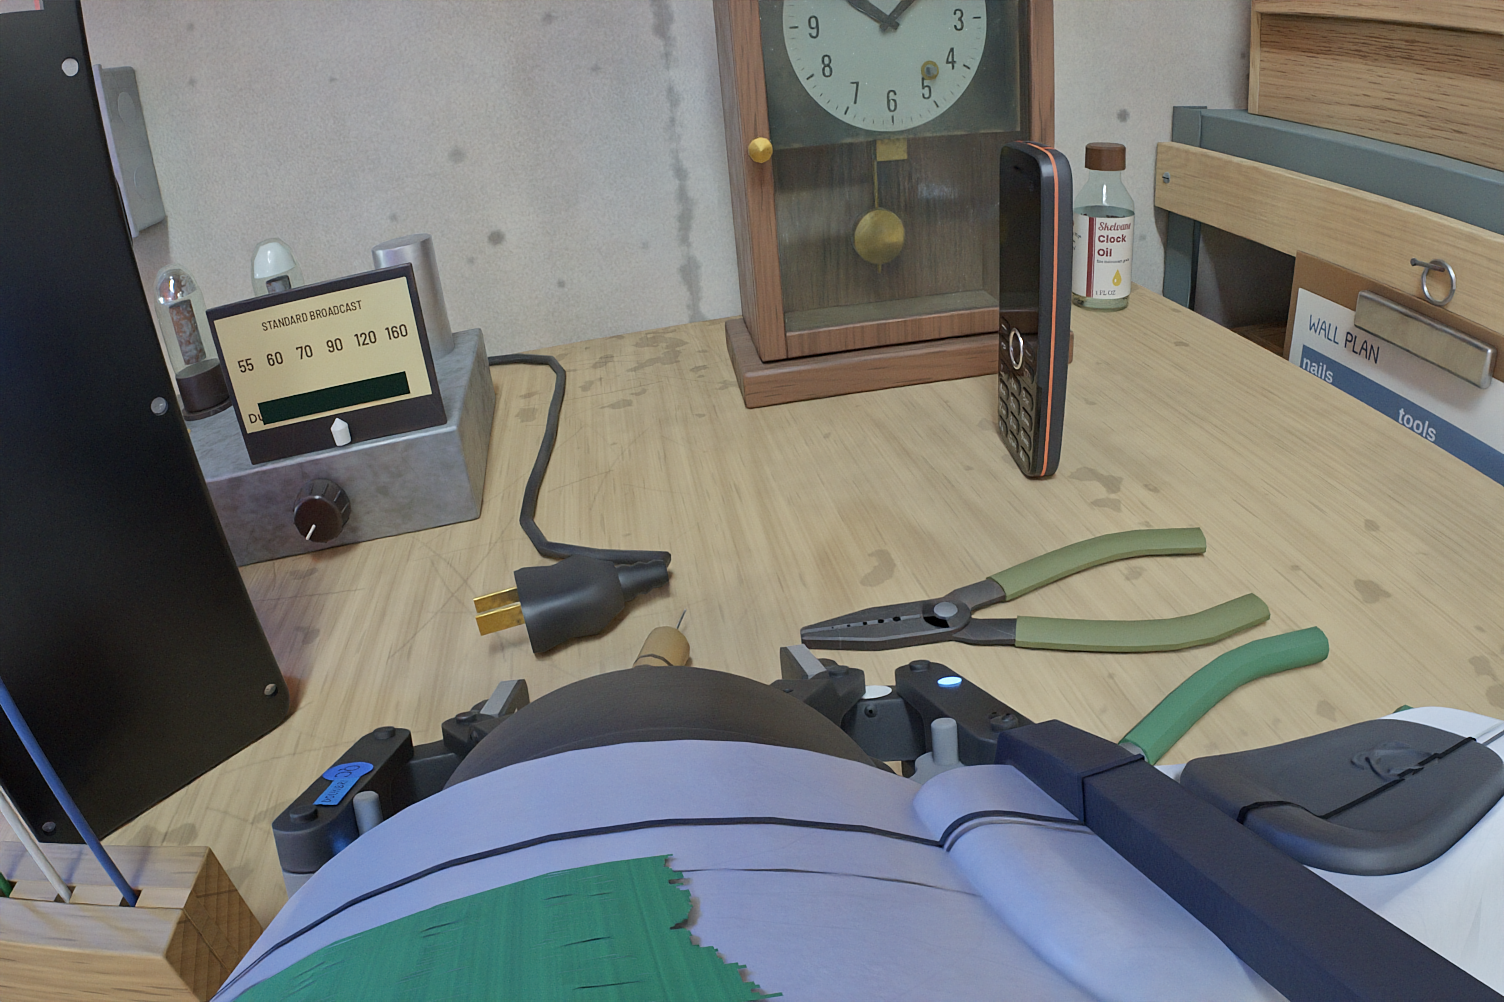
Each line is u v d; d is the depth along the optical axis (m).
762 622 0.299
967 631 0.278
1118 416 0.416
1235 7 0.586
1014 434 0.380
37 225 0.175
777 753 0.061
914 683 0.182
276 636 0.311
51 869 0.149
